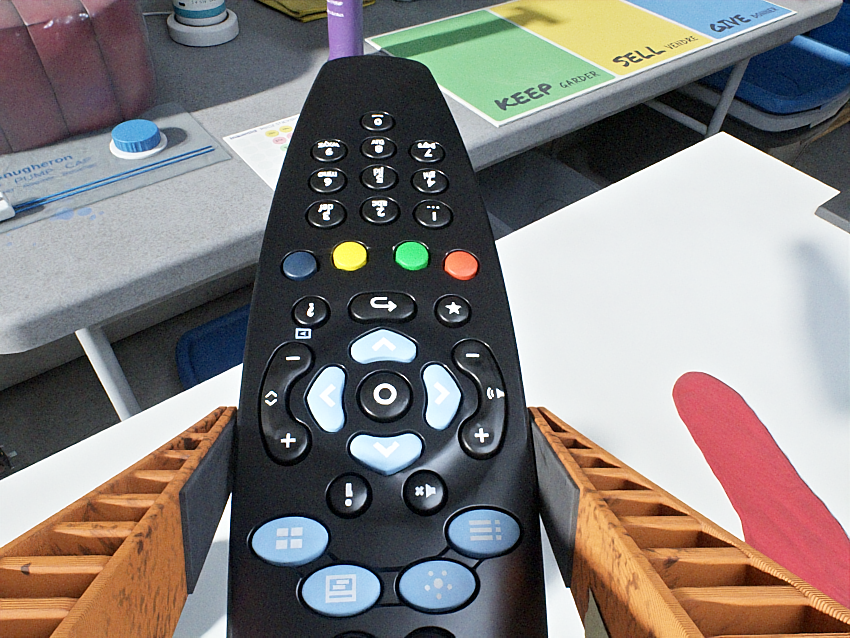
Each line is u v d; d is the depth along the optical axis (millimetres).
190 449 120
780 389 519
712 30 1035
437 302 146
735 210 693
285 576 112
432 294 146
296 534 115
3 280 562
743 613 74
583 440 121
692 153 772
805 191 726
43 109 679
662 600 72
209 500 113
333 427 126
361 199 162
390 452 124
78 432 1298
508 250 626
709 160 763
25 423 1307
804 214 694
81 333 658
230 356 1358
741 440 480
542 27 1009
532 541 119
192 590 103
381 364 135
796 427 494
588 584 98
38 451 1264
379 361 135
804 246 654
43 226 616
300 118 183
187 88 822
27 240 601
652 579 76
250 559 114
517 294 583
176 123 761
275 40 936
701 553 83
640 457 468
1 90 644
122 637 78
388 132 180
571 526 104
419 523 118
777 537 427
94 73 687
